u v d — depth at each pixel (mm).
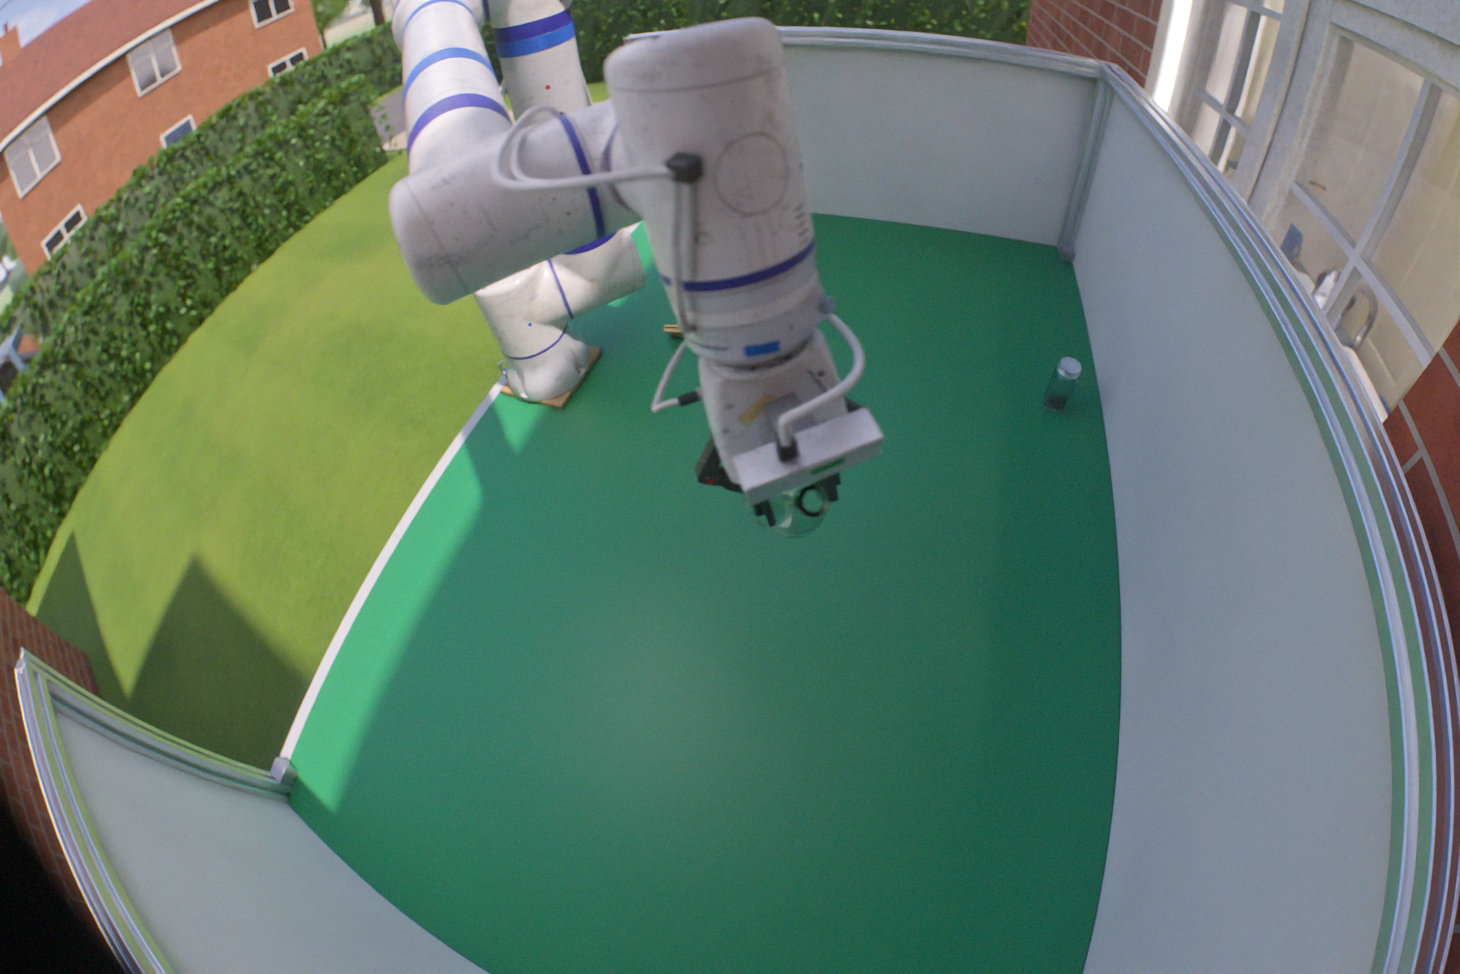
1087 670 650
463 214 286
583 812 512
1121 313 977
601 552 823
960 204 1453
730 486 413
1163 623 569
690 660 696
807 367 364
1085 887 406
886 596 769
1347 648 240
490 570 783
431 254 282
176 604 1164
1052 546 810
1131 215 958
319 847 327
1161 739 461
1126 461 841
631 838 493
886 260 1404
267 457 1911
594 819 507
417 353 2486
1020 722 607
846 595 772
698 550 831
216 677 1012
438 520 846
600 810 518
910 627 730
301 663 1211
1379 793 131
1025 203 1395
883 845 495
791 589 782
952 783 553
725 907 428
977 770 563
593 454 970
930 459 952
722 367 350
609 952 356
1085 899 392
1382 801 123
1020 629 712
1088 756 553
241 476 1799
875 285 1326
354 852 361
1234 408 524
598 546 831
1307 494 356
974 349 1155
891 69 1233
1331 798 174
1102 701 610
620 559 815
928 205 1482
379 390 2283
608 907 410
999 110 1234
